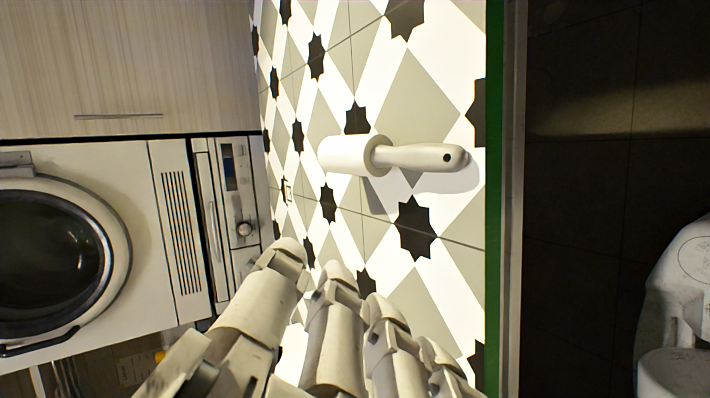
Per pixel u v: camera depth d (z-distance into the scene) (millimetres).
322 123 609
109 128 962
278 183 903
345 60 506
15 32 845
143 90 990
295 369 705
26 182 864
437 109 357
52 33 878
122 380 1591
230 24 1080
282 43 725
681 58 731
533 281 1118
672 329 550
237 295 72
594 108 889
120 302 1034
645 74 788
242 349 55
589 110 900
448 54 333
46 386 1218
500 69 309
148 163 1023
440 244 383
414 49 374
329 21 531
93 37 919
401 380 79
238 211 1168
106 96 949
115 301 1028
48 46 878
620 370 927
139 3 959
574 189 963
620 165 857
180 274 1109
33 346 876
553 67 964
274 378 52
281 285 80
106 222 956
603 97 868
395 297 481
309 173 699
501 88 312
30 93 873
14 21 842
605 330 946
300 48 645
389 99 426
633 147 828
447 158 334
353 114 509
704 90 708
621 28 815
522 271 1148
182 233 1096
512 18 328
